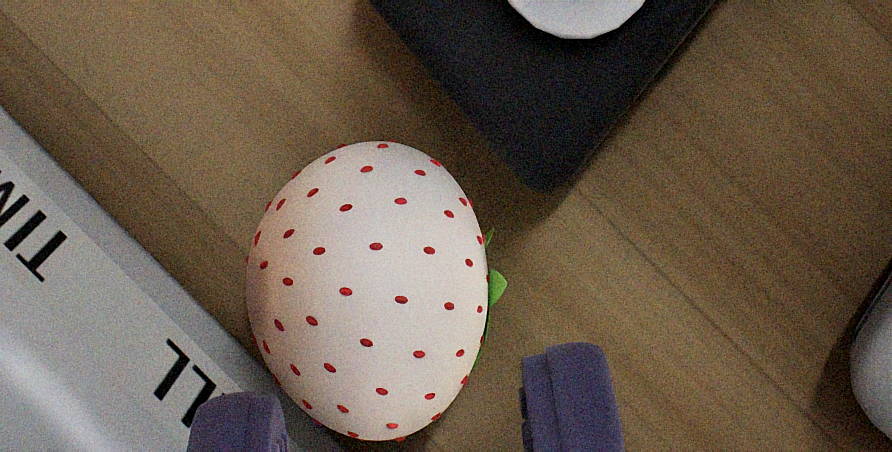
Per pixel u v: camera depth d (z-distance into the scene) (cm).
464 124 22.5
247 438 17.6
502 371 23.3
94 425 20.9
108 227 23.9
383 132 22.9
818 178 21.3
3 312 21.1
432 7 20.3
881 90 20.8
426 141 22.7
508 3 20.0
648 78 20.0
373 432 20.5
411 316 19.8
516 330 23.1
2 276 21.6
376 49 22.6
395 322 19.7
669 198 21.9
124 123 24.0
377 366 19.8
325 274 19.8
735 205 21.7
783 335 22.0
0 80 24.4
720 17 21.1
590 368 17.9
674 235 22.1
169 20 23.4
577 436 16.8
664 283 22.3
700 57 21.3
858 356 20.4
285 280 19.9
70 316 21.9
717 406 22.5
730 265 21.9
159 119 23.8
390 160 20.8
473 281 20.5
